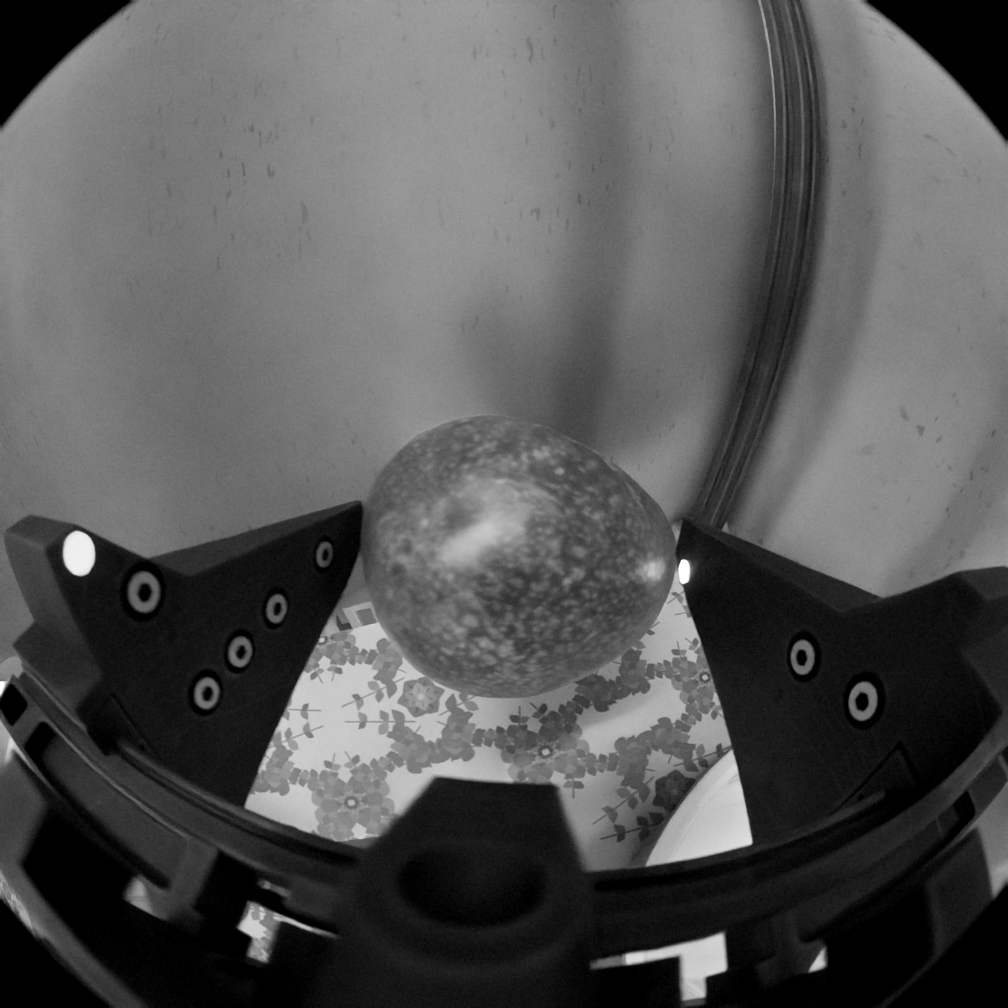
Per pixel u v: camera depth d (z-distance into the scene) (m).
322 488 0.209
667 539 0.102
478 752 0.192
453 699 0.215
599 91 0.099
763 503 0.254
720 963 0.079
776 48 0.052
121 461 0.123
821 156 0.107
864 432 0.156
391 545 0.081
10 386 0.074
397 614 0.079
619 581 0.081
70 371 0.087
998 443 0.071
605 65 0.089
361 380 0.180
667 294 0.184
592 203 0.138
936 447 0.116
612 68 0.091
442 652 0.078
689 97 0.102
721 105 0.100
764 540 0.250
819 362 0.178
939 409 0.107
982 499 0.085
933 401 0.108
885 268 0.103
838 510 0.186
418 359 0.176
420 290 0.153
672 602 0.259
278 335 0.149
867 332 0.131
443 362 0.177
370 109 0.093
